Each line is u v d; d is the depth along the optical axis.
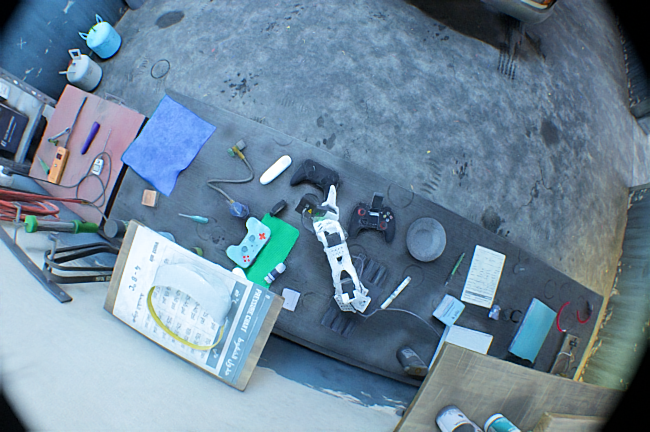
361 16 2.167
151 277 0.595
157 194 1.120
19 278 0.445
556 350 1.081
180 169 1.125
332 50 2.136
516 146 2.085
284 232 1.122
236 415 0.487
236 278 0.596
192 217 1.115
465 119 2.098
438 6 2.190
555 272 1.114
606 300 1.974
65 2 1.460
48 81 1.734
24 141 1.076
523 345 1.063
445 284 1.105
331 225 0.832
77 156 1.149
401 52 2.140
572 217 2.041
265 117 2.088
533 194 2.054
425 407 0.575
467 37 2.165
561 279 1.111
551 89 2.139
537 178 2.065
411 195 1.139
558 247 2.019
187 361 0.582
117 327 0.562
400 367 1.083
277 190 1.138
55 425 0.220
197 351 0.583
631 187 2.028
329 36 2.147
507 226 2.032
